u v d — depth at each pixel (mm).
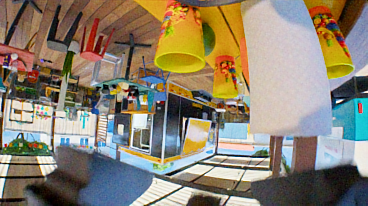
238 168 4583
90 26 1588
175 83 4236
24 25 1250
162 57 251
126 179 85
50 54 2289
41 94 4130
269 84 154
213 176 4236
